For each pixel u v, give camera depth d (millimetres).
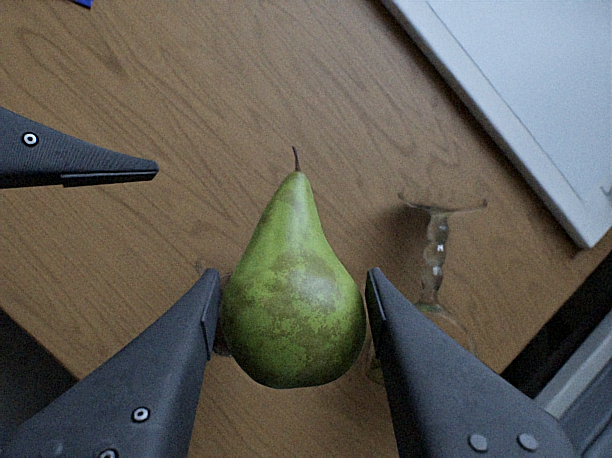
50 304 321
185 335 127
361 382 369
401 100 374
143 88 333
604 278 1076
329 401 363
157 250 336
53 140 130
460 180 386
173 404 107
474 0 369
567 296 408
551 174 386
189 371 121
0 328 778
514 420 102
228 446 347
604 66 395
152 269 335
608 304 643
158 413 103
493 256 393
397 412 121
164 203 336
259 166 351
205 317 138
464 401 107
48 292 321
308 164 359
